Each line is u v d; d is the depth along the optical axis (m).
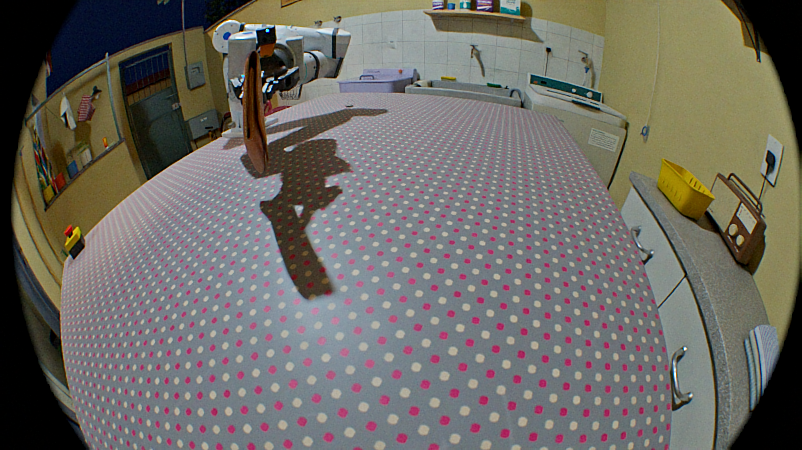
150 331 0.161
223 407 0.127
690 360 0.154
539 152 0.568
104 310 0.148
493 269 0.267
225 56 0.608
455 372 0.176
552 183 0.435
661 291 0.310
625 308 0.201
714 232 0.271
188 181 0.475
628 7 0.670
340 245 0.300
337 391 0.161
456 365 0.181
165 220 0.339
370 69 1.932
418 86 1.606
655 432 0.074
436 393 0.162
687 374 0.145
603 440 0.097
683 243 0.260
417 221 0.339
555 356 0.176
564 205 0.373
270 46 0.334
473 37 1.585
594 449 0.093
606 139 1.075
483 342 0.197
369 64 2.010
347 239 0.309
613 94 1.153
